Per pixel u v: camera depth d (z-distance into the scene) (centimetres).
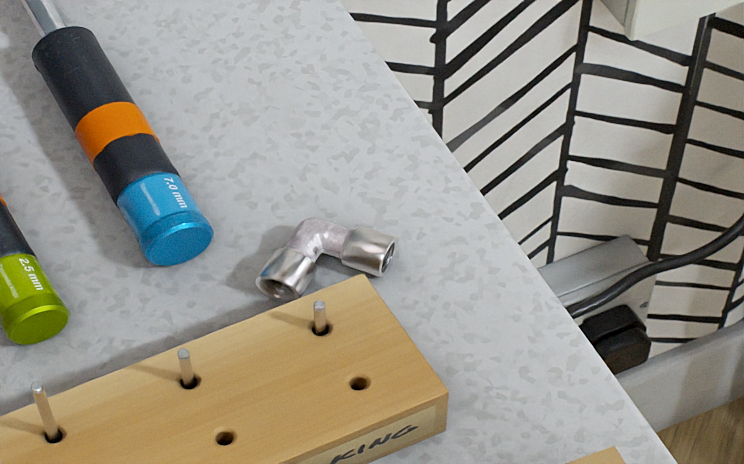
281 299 53.2
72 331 52.9
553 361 51.9
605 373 51.7
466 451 50.3
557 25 99.6
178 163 56.5
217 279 53.9
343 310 50.4
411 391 48.8
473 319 52.9
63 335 52.8
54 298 51.9
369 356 49.4
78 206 55.6
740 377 148.1
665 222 123.6
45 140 57.2
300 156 56.6
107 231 55.0
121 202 54.0
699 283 133.7
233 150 56.8
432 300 53.3
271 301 53.4
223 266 54.2
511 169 109.6
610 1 97.8
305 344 49.7
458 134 104.2
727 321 141.4
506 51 99.6
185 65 58.9
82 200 55.7
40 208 55.6
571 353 52.1
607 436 50.4
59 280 54.0
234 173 56.2
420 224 54.9
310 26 59.8
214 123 57.4
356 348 49.6
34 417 48.5
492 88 101.9
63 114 57.8
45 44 57.3
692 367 142.1
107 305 53.4
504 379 51.6
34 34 59.9
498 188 110.8
